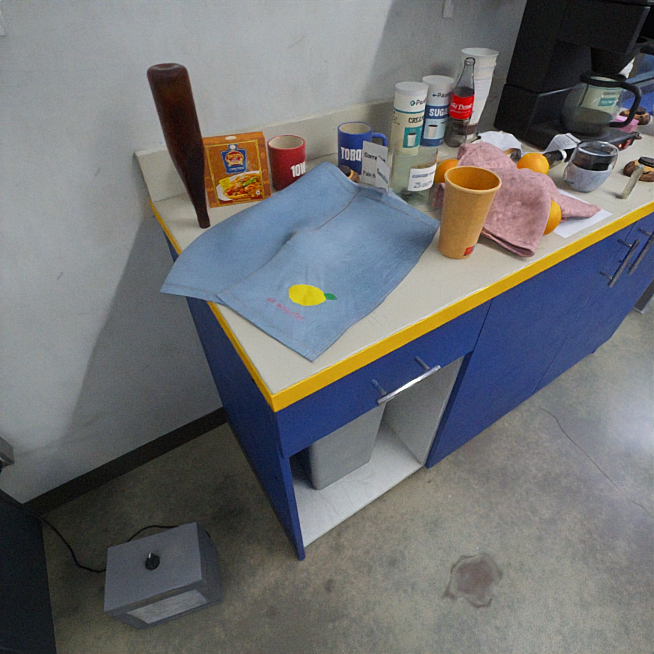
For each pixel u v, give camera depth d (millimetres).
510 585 1119
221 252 705
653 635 1035
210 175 780
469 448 1419
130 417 1211
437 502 1285
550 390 1596
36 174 720
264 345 559
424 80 961
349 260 693
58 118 689
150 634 1037
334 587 1117
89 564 1152
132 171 806
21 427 1019
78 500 1282
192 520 1243
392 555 1175
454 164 832
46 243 797
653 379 1634
